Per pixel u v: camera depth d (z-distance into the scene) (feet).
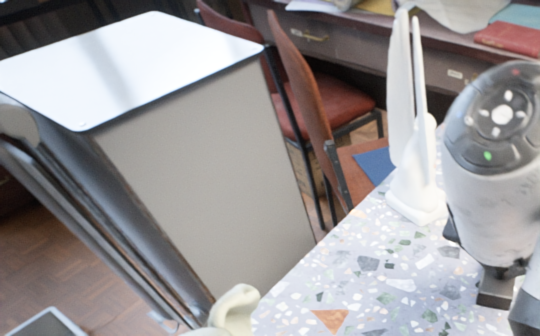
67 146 2.628
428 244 2.152
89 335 4.755
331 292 1.951
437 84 4.113
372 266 2.055
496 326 1.830
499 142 0.661
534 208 0.791
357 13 4.056
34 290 5.170
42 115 2.263
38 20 6.931
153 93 2.369
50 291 5.161
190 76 2.504
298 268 2.046
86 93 2.369
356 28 4.034
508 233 0.893
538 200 0.763
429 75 4.086
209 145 2.825
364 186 4.089
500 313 1.875
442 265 2.059
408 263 2.067
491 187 0.695
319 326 1.830
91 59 2.654
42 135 2.811
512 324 0.841
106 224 2.930
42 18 7.162
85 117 2.202
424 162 1.991
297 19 4.435
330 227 5.897
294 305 1.903
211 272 3.389
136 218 2.989
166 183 2.696
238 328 1.335
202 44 2.804
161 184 2.671
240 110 2.897
